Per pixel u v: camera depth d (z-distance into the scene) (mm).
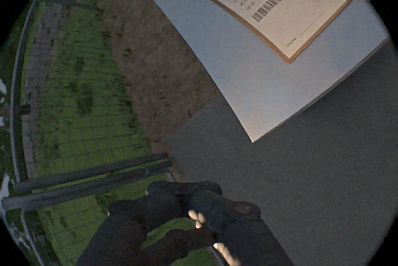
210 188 112
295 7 242
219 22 331
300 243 1031
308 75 256
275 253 54
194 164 1478
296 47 256
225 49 331
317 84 249
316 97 253
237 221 77
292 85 273
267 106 300
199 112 1412
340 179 888
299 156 1039
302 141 1023
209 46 349
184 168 1537
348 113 843
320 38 233
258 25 286
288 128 1067
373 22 165
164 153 1612
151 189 110
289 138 1068
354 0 175
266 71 294
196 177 1478
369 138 768
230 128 1285
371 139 759
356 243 777
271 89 293
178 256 104
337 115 885
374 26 166
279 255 53
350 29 197
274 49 278
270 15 270
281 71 280
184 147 1518
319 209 966
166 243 105
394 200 628
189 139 1483
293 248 1060
